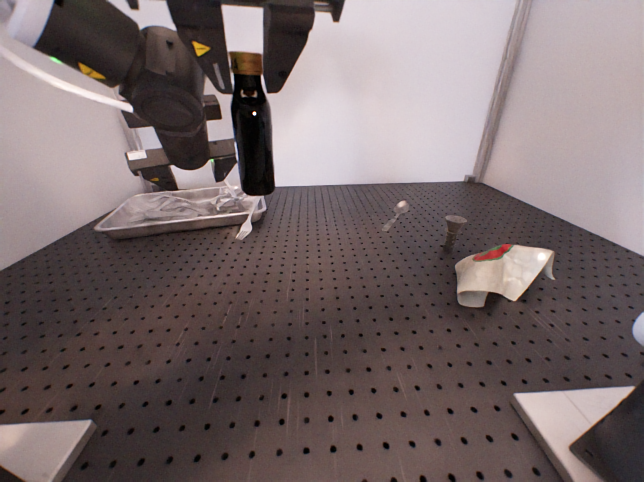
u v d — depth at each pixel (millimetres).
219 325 372
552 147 705
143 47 205
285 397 287
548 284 443
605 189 581
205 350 334
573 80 643
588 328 357
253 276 477
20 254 542
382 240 594
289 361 318
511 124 845
